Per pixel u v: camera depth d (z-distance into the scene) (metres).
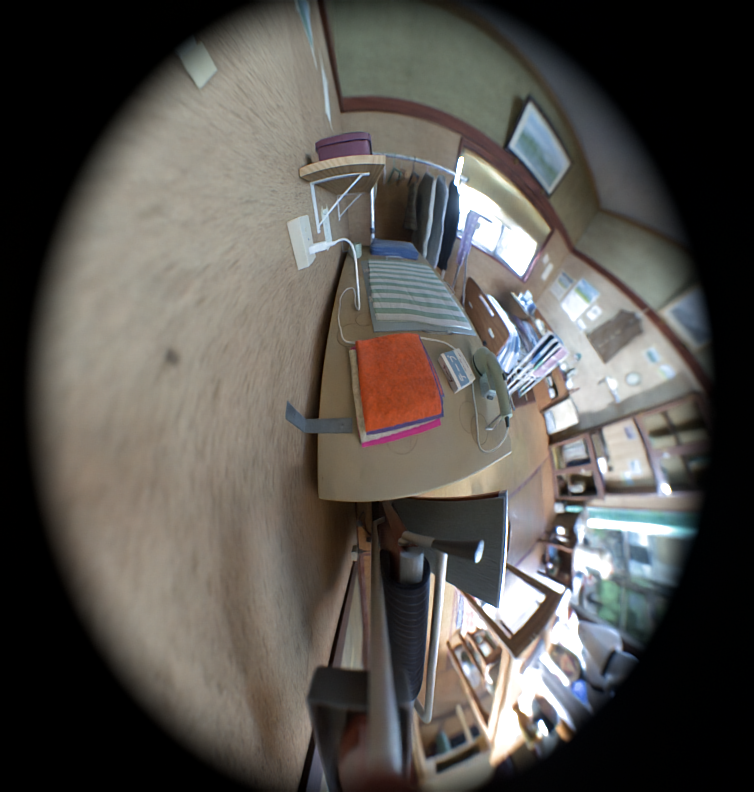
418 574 0.097
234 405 0.087
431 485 0.217
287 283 0.169
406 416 0.244
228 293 0.061
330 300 0.467
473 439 0.242
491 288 1.136
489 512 0.200
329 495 0.216
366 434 0.236
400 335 0.303
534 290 0.762
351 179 0.146
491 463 0.216
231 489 0.064
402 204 0.624
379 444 0.250
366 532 0.781
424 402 0.249
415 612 0.059
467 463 0.225
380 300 0.386
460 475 0.218
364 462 0.239
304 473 0.235
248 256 0.069
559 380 0.592
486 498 0.233
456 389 0.269
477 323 1.191
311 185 0.118
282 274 0.148
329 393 0.287
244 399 0.103
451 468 0.225
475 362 0.293
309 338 0.296
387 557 0.202
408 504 0.556
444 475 0.222
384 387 0.260
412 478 0.225
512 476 0.785
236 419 0.089
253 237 0.064
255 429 0.119
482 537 0.186
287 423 0.198
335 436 0.256
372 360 0.282
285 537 0.121
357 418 0.250
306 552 0.157
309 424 0.262
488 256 0.796
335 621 0.122
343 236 0.620
